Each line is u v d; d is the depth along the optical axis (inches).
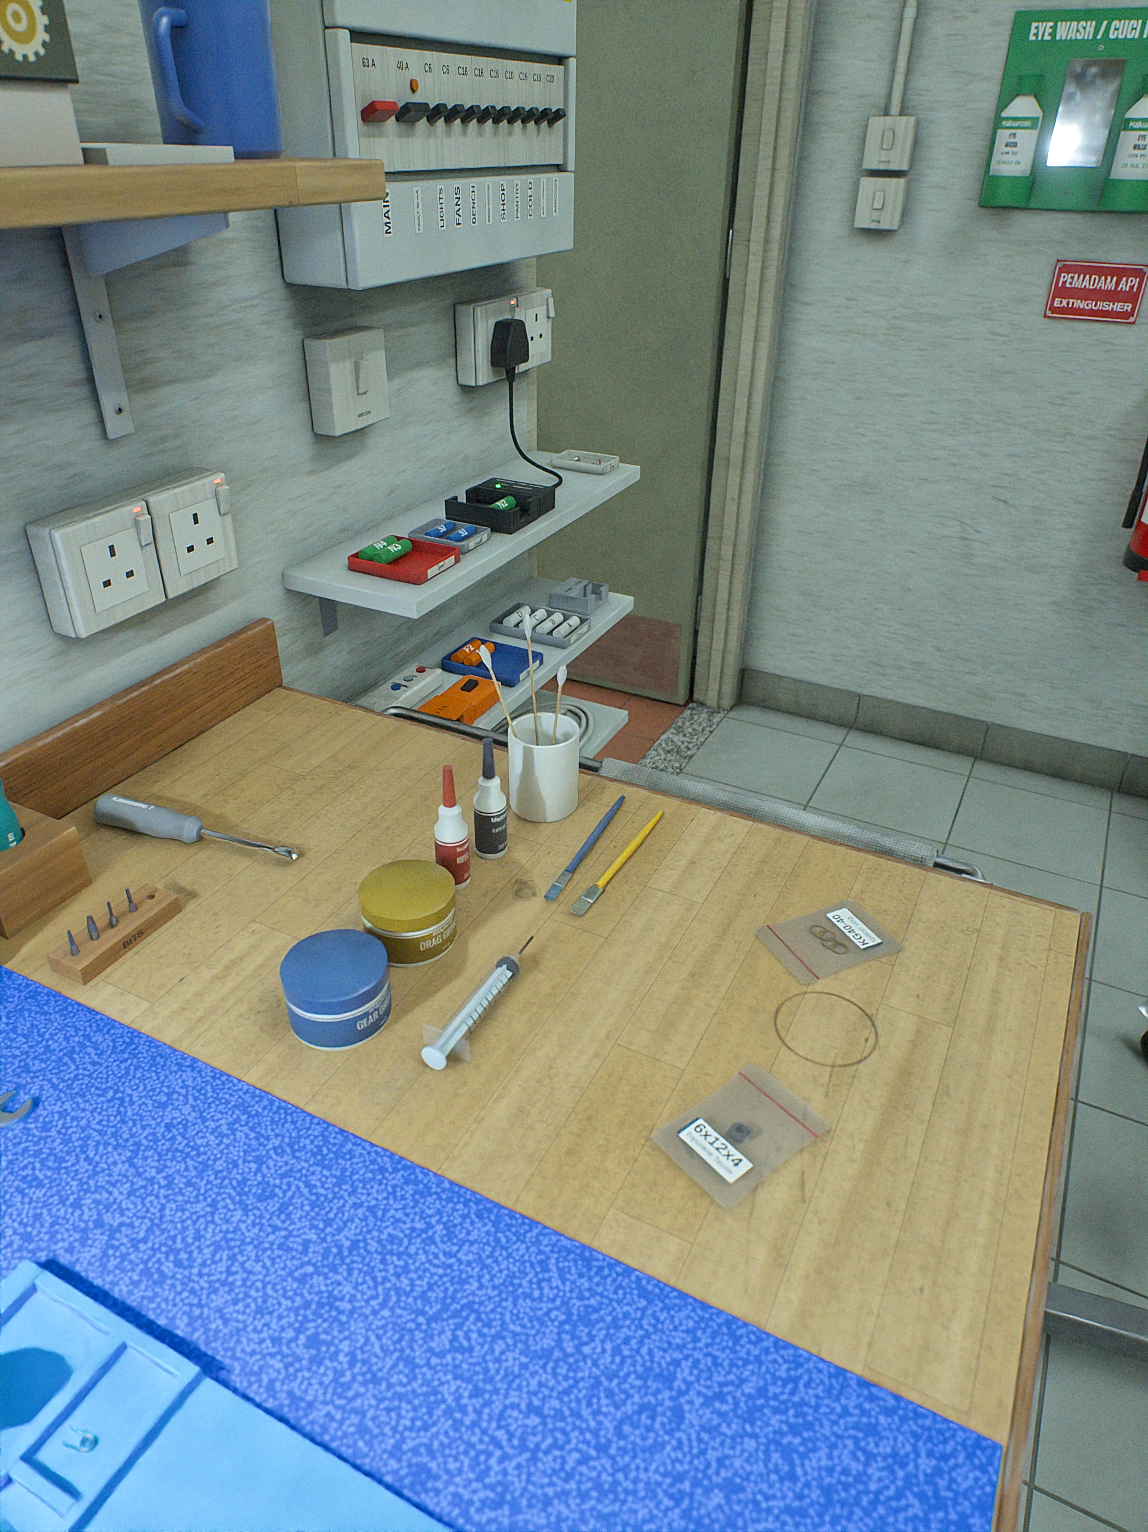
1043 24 70.03
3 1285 18.78
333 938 25.03
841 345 85.64
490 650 48.91
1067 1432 46.73
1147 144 68.21
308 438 38.91
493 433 50.58
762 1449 16.96
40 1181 21.08
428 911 25.96
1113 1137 60.50
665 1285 19.35
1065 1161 59.05
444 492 48.04
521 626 51.43
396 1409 17.42
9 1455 16.40
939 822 87.85
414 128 35.19
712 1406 17.53
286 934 27.69
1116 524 82.43
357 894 29.16
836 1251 20.06
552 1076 23.67
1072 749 92.29
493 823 29.89
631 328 88.76
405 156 35.14
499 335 45.61
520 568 56.60
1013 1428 17.38
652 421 91.84
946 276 79.84
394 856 30.70
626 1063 24.02
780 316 86.49
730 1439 17.09
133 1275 19.39
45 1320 18.52
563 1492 16.40
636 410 92.02
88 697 32.84
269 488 37.72
